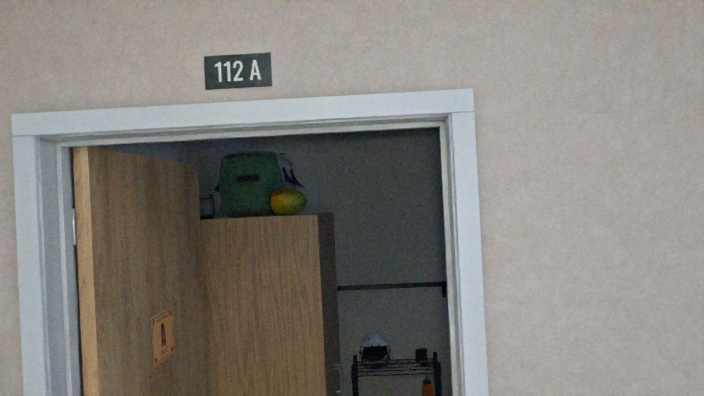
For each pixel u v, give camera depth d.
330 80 1.525
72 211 1.696
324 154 4.685
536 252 1.503
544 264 1.502
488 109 1.510
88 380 1.698
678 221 1.491
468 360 1.493
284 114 1.514
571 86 1.503
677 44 1.494
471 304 1.494
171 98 1.539
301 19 1.529
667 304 1.490
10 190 1.553
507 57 1.509
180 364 2.301
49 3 1.553
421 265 4.651
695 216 1.489
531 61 1.507
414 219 4.655
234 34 1.535
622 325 1.494
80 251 1.701
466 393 1.493
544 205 1.503
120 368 1.828
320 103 1.511
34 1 1.554
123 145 2.335
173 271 2.279
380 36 1.521
